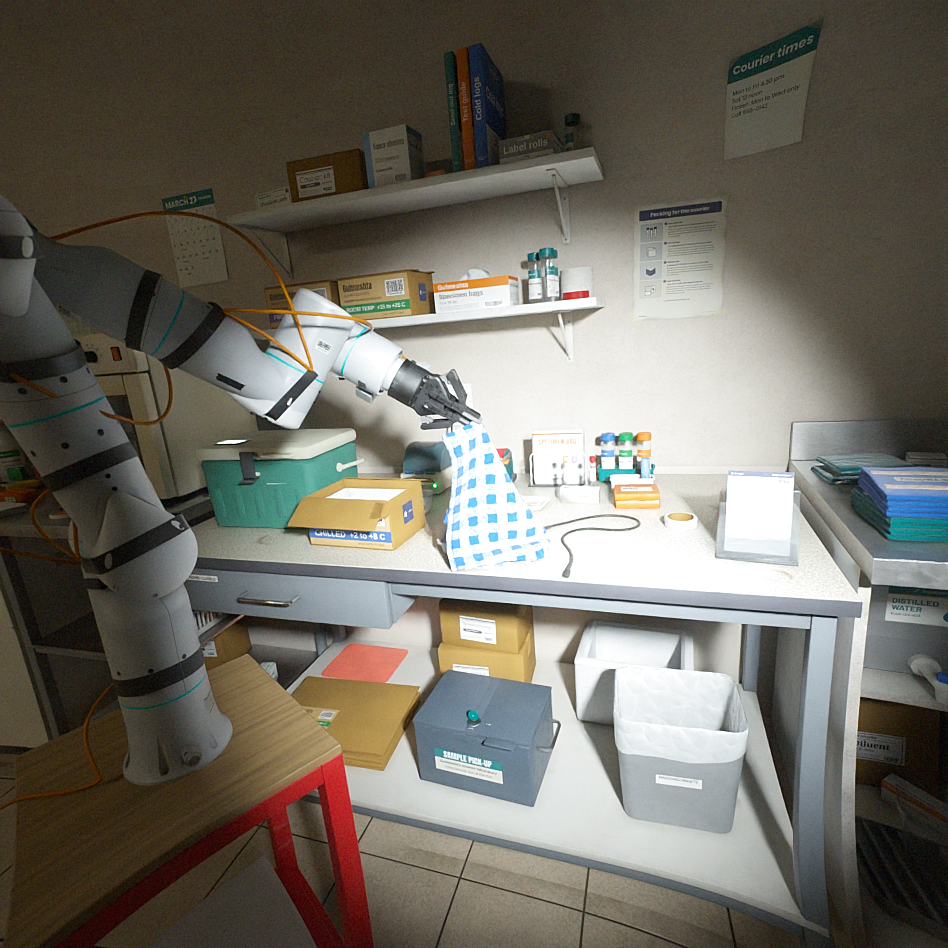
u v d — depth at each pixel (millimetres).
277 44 1590
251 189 1738
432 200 1483
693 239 1392
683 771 1156
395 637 2054
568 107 1400
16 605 1651
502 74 1427
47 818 815
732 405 1472
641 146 1373
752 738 1439
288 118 1637
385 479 1324
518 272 1551
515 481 1625
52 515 1525
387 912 1315
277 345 862
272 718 966
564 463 1517
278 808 833
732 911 1270
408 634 2031
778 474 991
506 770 1282
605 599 1004
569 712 1594
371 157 1385
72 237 2011
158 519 730
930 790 1380
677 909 1274
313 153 1643
